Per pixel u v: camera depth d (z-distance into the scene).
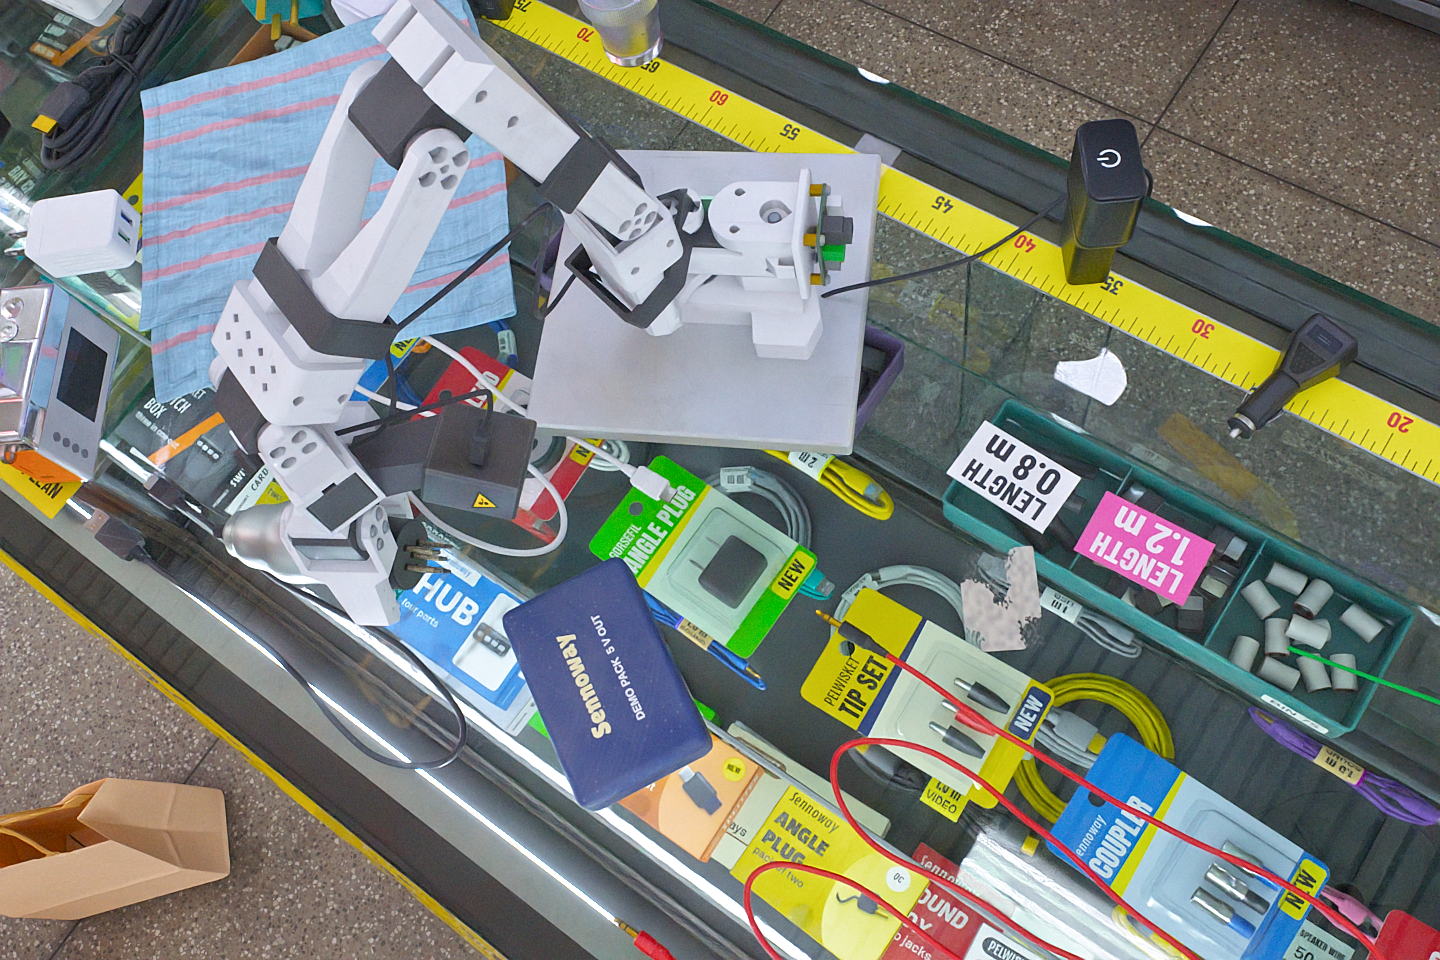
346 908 1.551
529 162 0.462
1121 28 1.818
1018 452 0.617
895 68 1.857
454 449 0.534
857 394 0.637
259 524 0.629
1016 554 0.601
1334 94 1.724
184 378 0.708
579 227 0.561
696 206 0.597
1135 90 1.778
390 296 0.468
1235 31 1.785
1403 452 0.587
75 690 1.717
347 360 0.482
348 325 0.463
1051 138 1.772
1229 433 0.597
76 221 0.737
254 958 1.547
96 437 0.704
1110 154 0.576
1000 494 0.611
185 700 1.683
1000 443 0.621
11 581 1.794
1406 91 1.708
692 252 0.601
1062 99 1.792
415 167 0.429
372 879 1.558
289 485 0.507
